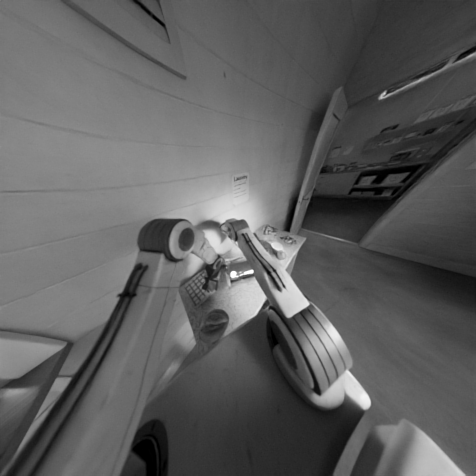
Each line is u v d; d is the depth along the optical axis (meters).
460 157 1.333
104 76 0.351
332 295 1.355
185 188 0.565
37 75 0.310
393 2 1.352
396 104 3.268
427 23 1.289
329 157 4.177
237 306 0.592
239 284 0.624
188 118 0.487
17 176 0.321
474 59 2.857
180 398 0.268
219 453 0.231
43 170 0.333
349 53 1.316
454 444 0.854
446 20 1.256
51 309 0.427
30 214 0.343
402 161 3.271
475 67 2.868
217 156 0.632
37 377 0.433
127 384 0.155
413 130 3.243
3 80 0.297
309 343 0.207
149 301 0.167
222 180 0.711
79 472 0.132
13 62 0.299
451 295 1.402
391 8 1.358
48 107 0.320
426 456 0.196
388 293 1.383
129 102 0.381
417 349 1.080
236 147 0.708
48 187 0.342
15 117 0.307
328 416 0.246
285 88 0.847
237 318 0.549
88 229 0.401
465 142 1.323
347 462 0.784
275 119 0.880
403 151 3.138
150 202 0.483
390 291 1.401
